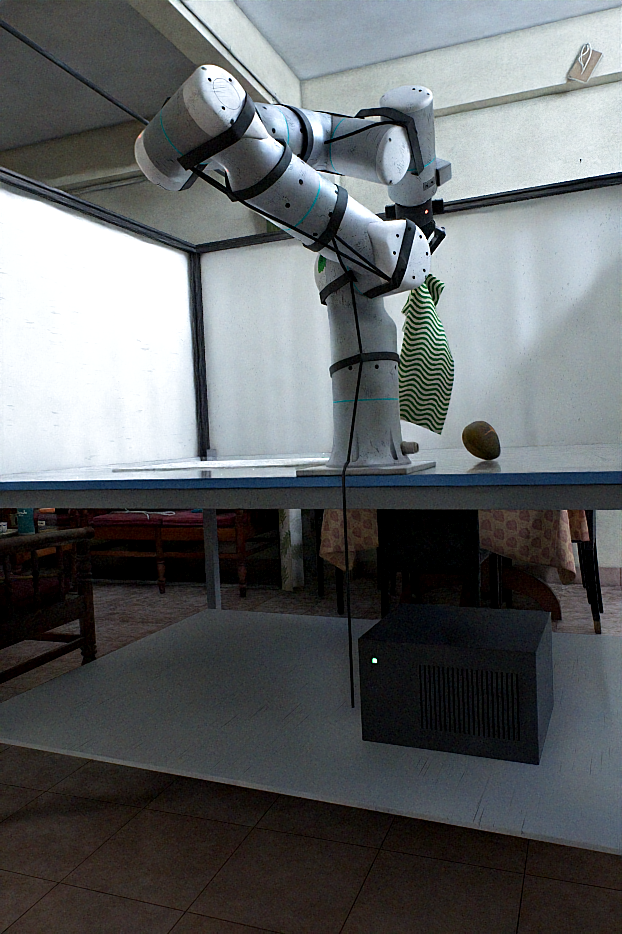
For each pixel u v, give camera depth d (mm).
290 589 3912
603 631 3075
